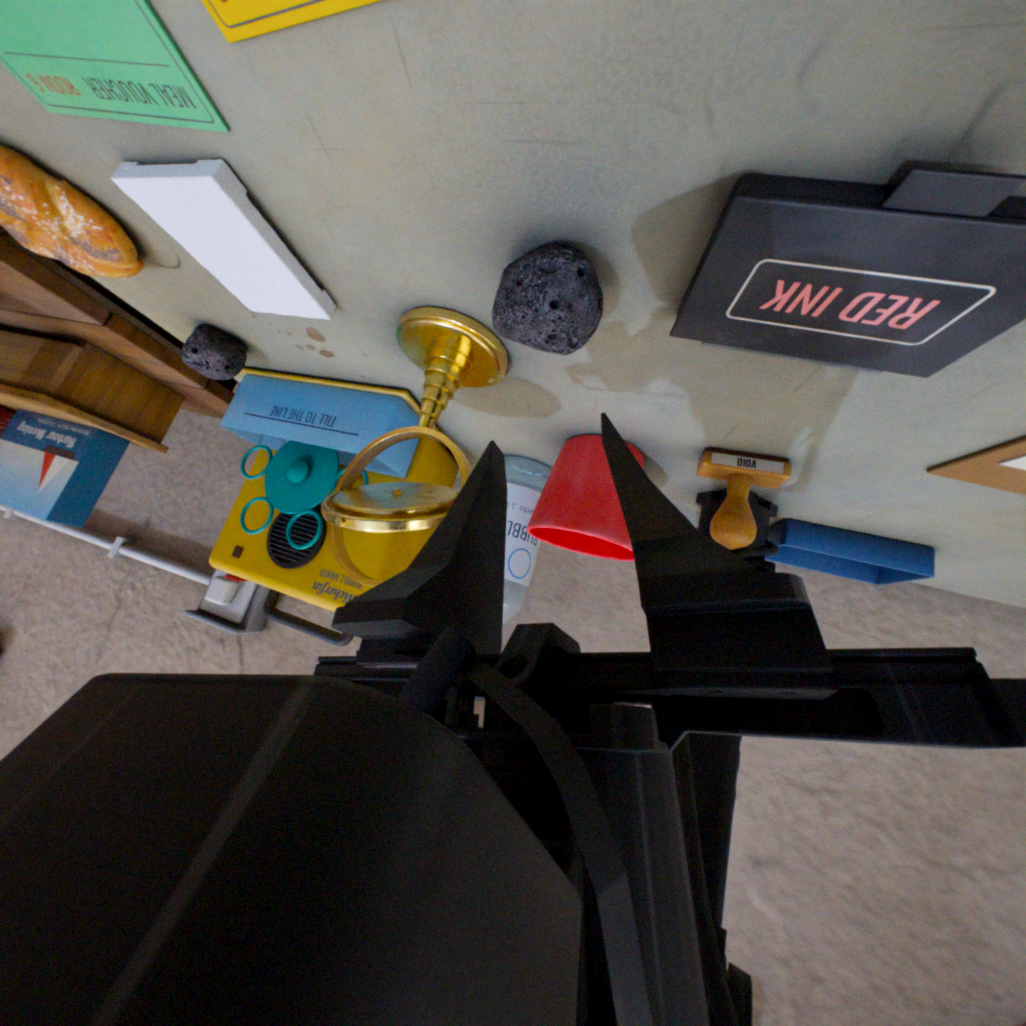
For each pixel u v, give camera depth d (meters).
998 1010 0.422
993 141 0.118
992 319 0.151
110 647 0.740
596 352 0.260
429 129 0.159
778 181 0.139
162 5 0.145
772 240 0.146
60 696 0.728
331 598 0.413
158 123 0.189
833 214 0.133
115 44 0.161
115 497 0.845
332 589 0.415
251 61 0.155
